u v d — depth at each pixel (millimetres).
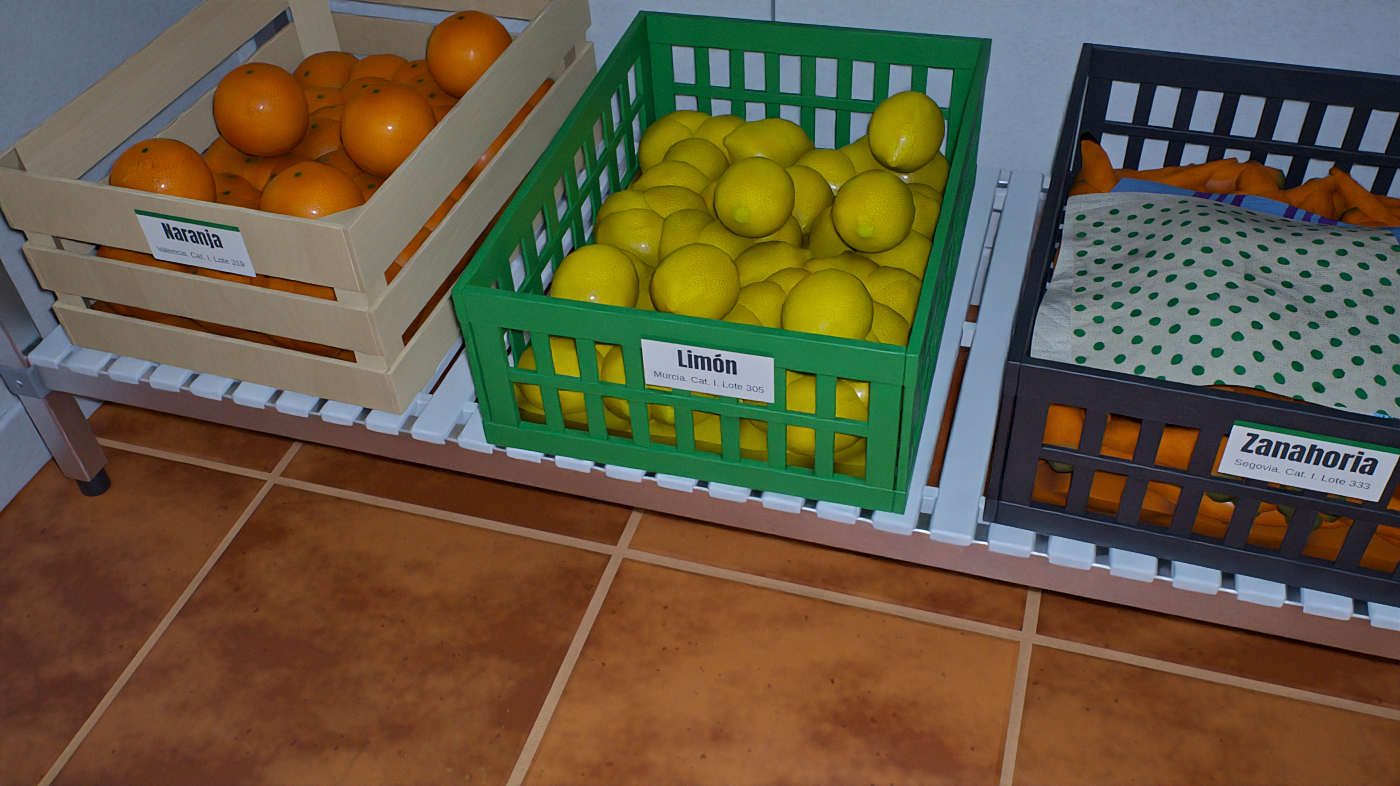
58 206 885
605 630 979
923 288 777
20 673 979
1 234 1068
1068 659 938
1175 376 795
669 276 833
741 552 1030
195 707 947
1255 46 1004
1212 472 755
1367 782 853
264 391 950
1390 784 851
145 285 913
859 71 1124
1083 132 1040
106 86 976
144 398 990
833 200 1011
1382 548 751
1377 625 753
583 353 810
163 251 879
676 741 904
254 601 1019
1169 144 1024
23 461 1119
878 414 772
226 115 999
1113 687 919
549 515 1072
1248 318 801
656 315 771
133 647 991
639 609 993
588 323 787
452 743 913
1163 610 801
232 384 964
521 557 1039
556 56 1054
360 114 960
